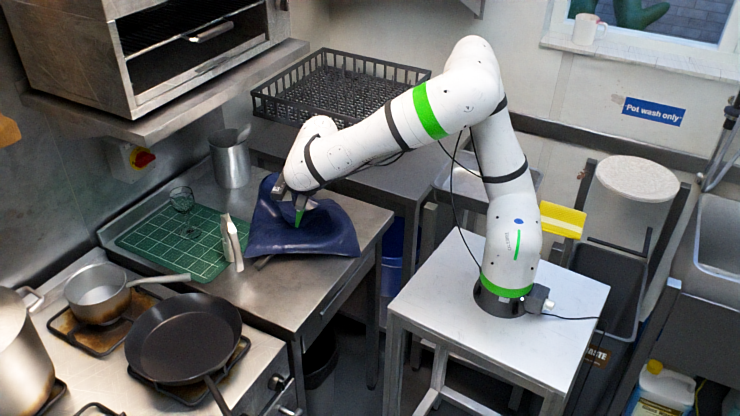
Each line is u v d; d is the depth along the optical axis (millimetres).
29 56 1216
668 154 2012
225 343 1313
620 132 2074
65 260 1538
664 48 1966
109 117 1200
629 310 2052
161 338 1319
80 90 1194
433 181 1809
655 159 2043
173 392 1255
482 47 1248
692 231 1799
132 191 1685
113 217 1648
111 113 1215
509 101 2215
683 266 1764
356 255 1592
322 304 1480
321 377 1871
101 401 1231
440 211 2675
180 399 1222
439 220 2707
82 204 1536
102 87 1152
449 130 1163
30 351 1118
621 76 1968
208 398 1245
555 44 1999
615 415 1955
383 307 2391
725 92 1840
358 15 2326
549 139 2221
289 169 1306
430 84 1152
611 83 1996
